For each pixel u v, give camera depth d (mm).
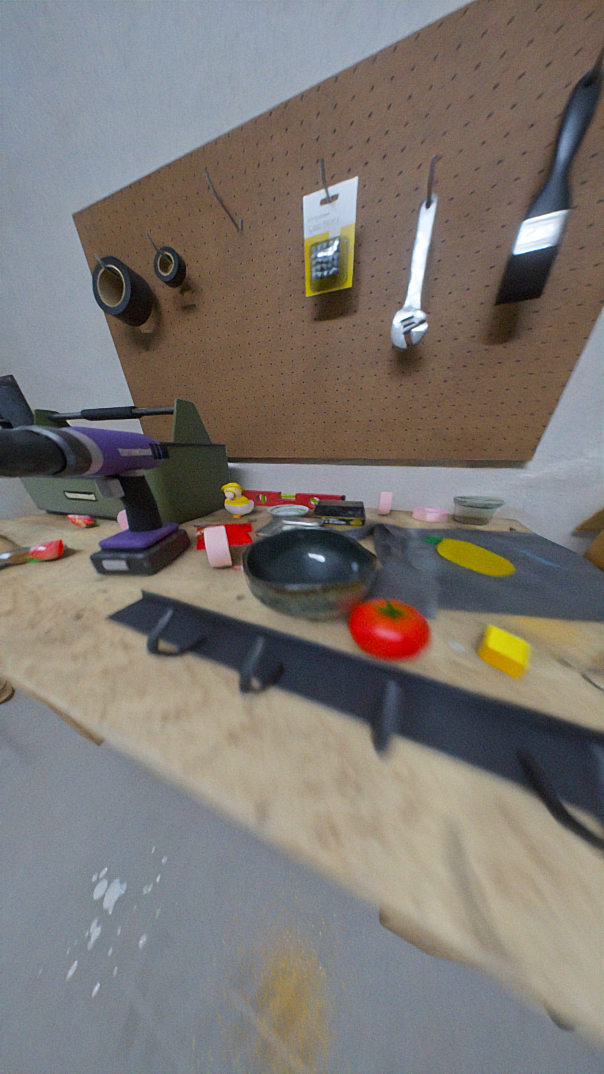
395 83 315
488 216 340
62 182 520
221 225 445
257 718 140
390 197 362
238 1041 359
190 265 492
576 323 360
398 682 159
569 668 172
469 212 344
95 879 494
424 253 345
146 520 315
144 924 447
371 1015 375
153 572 296
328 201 353
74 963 413
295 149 371
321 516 484
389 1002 383
